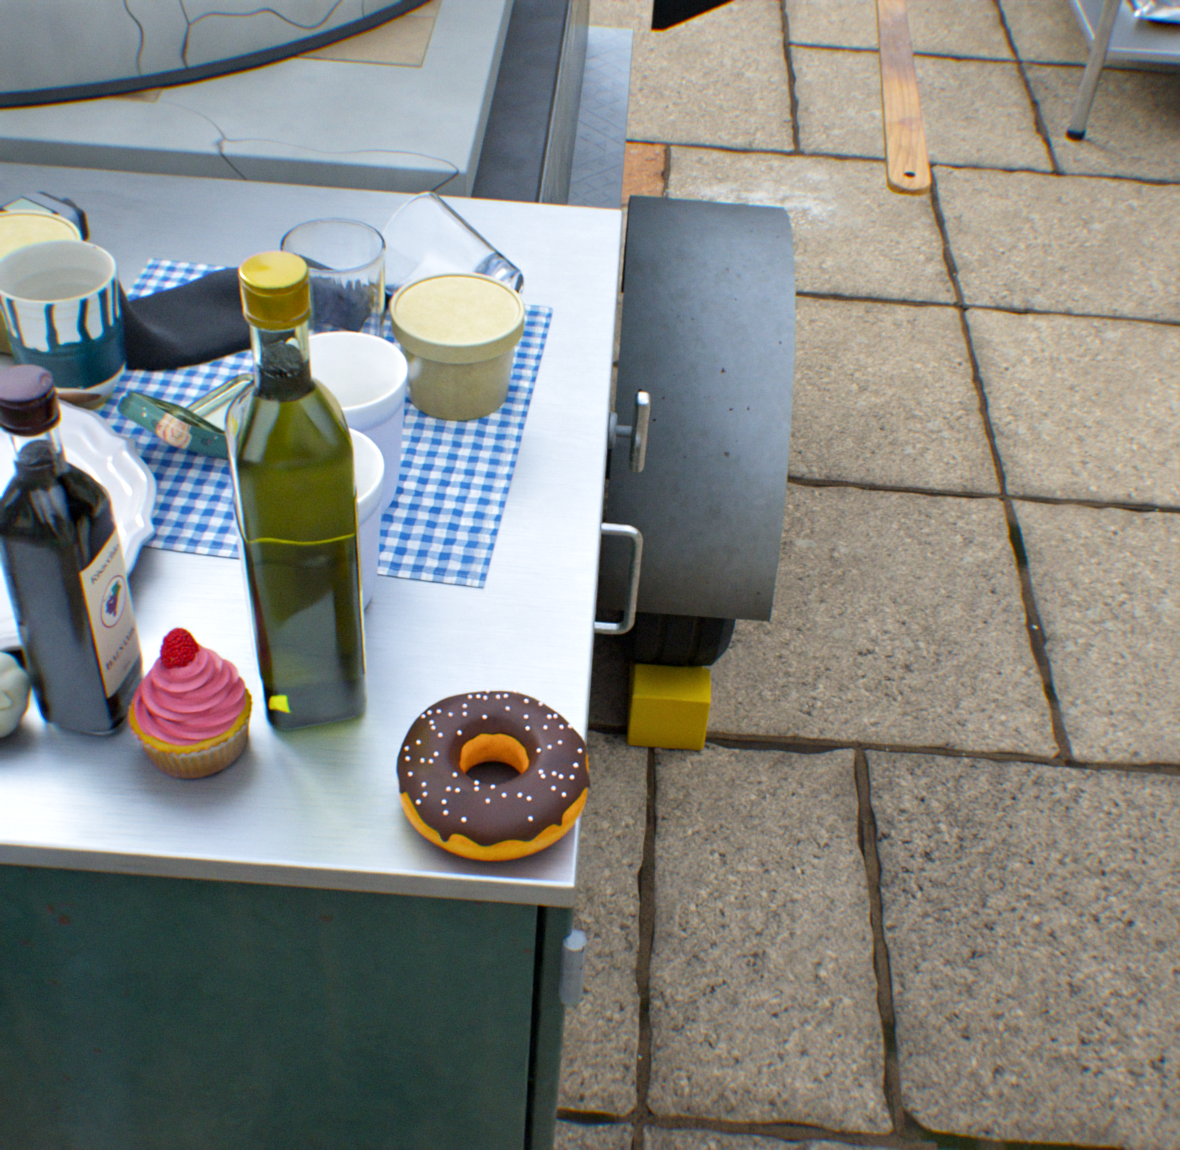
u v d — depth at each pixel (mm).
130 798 833
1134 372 2985
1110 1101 1841
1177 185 3563
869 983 1941
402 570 976
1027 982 1956
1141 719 2306
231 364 1128
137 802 831
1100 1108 1834
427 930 860
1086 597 2500
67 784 837
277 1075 971
